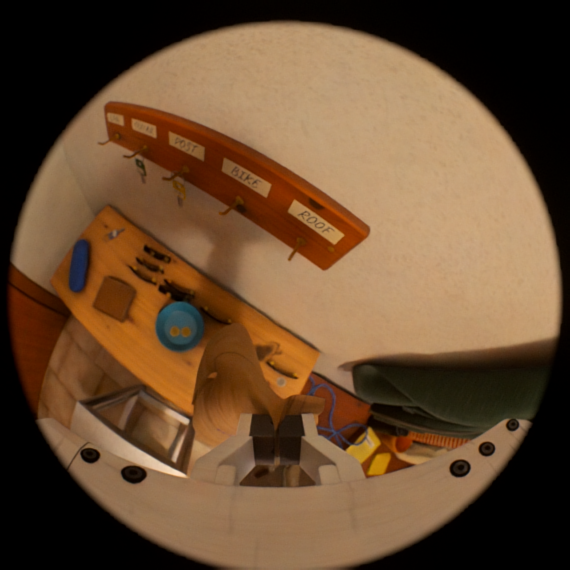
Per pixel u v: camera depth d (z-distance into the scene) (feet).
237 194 0.826
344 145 0.517
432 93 0.252
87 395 3.093
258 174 0.689
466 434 0.919
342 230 0.723
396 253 0.747
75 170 1.612
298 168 0.663
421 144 0.393
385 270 0.850
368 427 2.946
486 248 0.490
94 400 1.665
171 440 3.475
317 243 0.846
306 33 0.228
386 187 0.561
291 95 0.440
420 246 0.659
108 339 1.521
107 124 0.673
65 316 3.161
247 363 0.578
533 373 0.475
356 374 1.874
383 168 0.516
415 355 1.279
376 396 1.591
